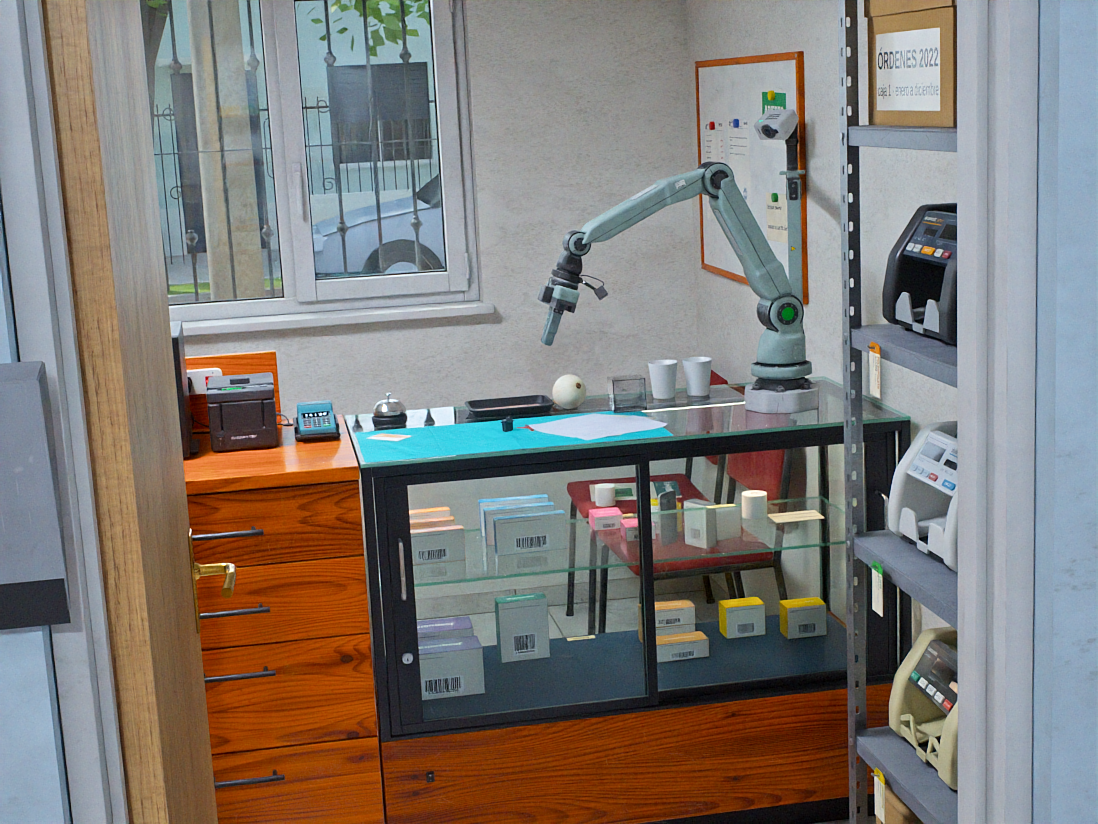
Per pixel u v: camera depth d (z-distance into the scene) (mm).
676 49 5195
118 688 1592
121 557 1570
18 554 1338
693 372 3909
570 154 5196
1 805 1436
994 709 1663
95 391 1536
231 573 2345
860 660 3027
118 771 1530
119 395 1541
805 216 4210
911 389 3624
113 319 1527
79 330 1524
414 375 5236
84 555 1487
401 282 5227
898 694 2967
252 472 3349
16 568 1342
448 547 3705
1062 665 1600
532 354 5293
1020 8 1507
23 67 1362
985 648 1669
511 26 5089
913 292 2820
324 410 3709
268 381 3596
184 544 2281
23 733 1428
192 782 2027
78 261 1512
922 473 2817
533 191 5196
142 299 1869
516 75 5120
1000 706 1648
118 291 1560
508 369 5288
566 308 3546
